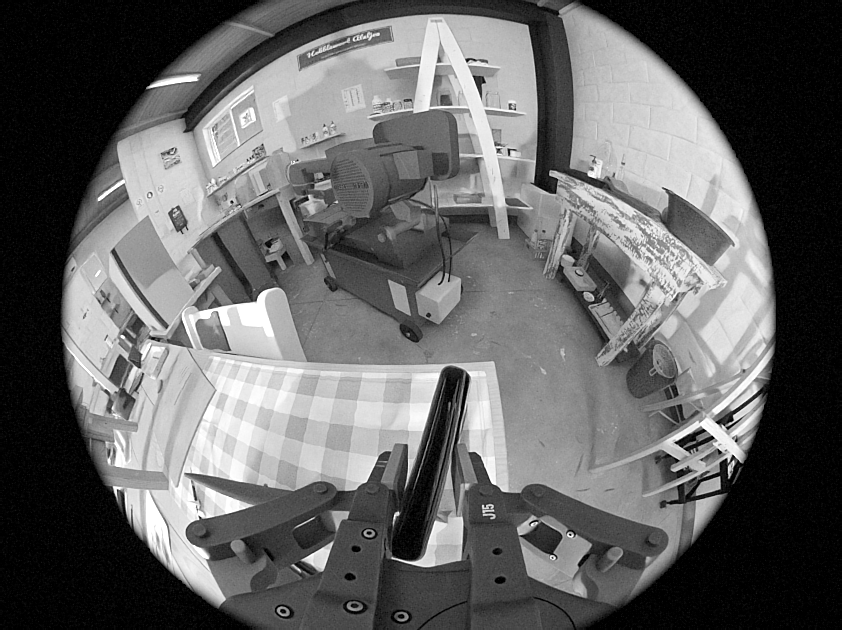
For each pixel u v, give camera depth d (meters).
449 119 0.449
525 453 0.648
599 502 0.369
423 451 0.085
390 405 0.179
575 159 1.172
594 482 0.450
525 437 0.697
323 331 1.252
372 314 1.305
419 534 0.074
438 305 0.883
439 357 1.037
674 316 0.538
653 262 0.407
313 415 0.175
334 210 1.097
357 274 1.112
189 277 1.433
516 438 0.703
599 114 0.567
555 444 0.639
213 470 0.111
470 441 0.148
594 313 0.953
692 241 0.205
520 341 1.036
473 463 0.077
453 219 2.141
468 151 1.522
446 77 0.909
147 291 0.245
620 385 0.717
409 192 0.541
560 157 1.115
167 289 0.335
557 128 0.911
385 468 0.070
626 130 0.433
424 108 0.971
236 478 0.114
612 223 0.591
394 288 0.947
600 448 0.549
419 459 0.079
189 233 1.311
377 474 0.069
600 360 0.821
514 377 0.901
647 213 0.388
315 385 0.199
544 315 1.134
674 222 0.270
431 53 0.558
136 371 0.221
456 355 1.033
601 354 0.815
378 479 0.065
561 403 0.760
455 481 0.072
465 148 1.501
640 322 0.532
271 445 0.149
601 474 0.461
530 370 0.910
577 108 0.743
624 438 0.525
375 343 1.143
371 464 0.141
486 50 0.582
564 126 0.872
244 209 1.317
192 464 0.105
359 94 1.040
